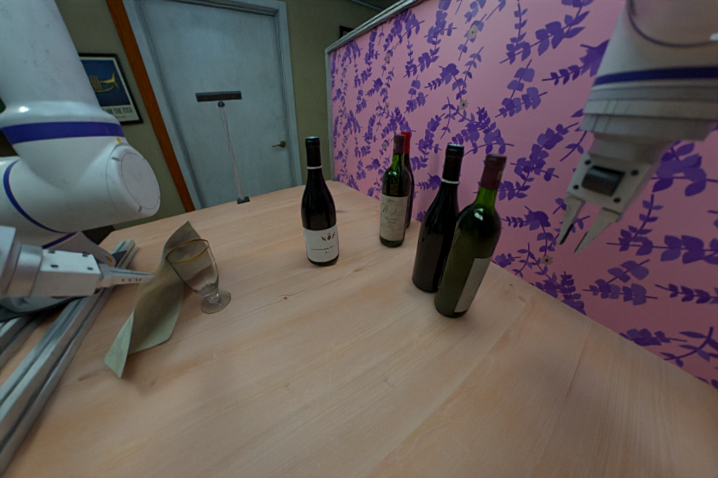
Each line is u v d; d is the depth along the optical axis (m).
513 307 0.389
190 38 1.100
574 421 0.211
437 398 0.255
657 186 0.233
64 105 0.241
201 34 1.121
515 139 0.387
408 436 0.217
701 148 0.190
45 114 0.222
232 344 0.321
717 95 0.096
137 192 0.345
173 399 0.237
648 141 0.133
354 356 0.316
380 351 0.324
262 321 0.368
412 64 0.528
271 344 0.328
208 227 0.699
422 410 0.243
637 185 0.151
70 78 0.243
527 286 0.440
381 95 0.674
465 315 0.380
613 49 0.130
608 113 0.141
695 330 0.228
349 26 1.539
